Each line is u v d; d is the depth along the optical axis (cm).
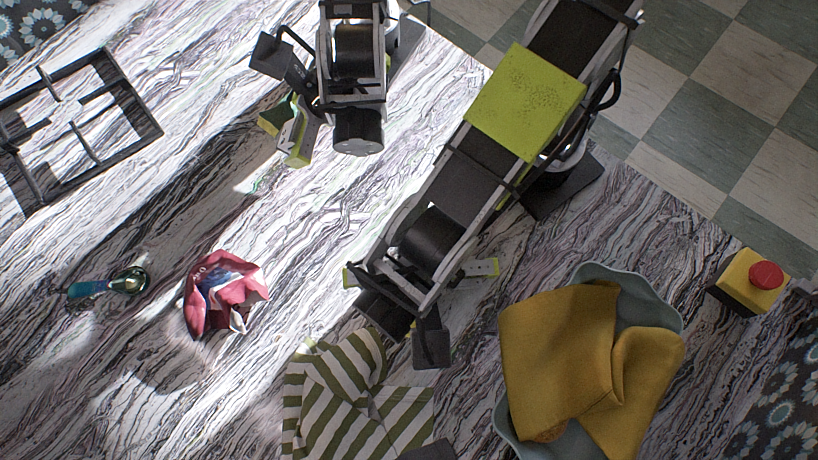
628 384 69.0
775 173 164.0
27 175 86.3
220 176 87.1
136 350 77.5
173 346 77.6
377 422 72.6
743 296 73.3
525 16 186.9
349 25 54.9
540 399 68.6
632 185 85.1
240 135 89.7
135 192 86.4
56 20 96.8
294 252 82.3
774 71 176.8
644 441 71.9
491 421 66.5
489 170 44.2
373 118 60.3
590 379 67.7
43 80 89.4
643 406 66.5
